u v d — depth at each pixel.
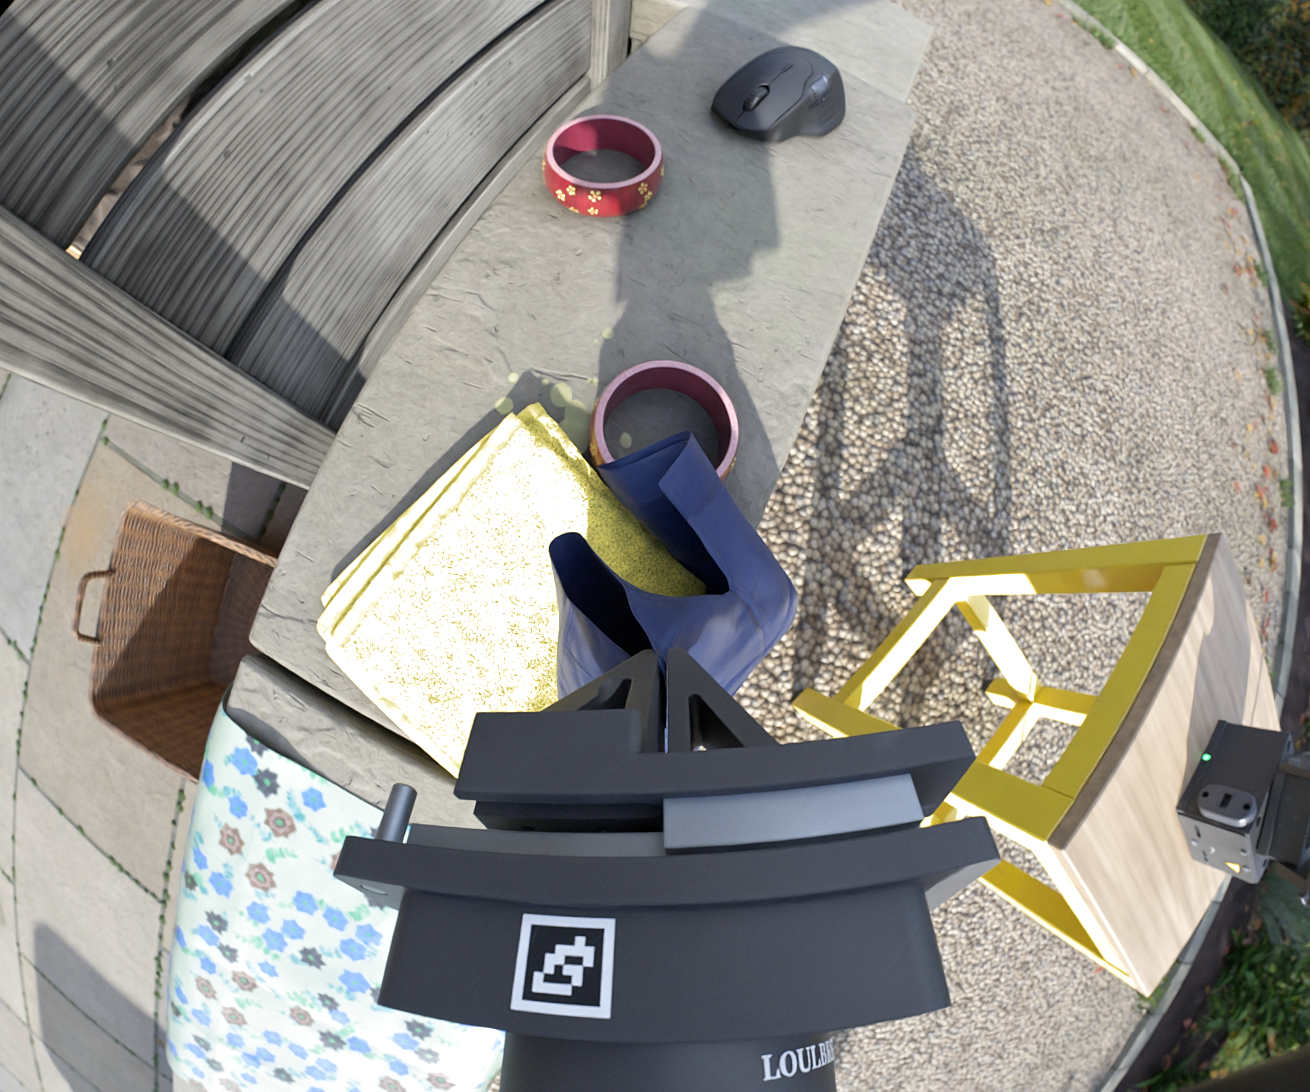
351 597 0.231
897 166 0.312
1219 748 0.244
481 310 0.260
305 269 0.224
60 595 0.646
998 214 0.890
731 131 0.292
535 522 0.242
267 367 0.235
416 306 0.256
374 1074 0.214
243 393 0.211
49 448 0.653
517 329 0.262
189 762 0.482
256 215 0.170
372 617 0.229
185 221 0.135
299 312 0.238
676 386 0.264
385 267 0.293
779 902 0.057
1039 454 0.844
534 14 0.250
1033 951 0.785
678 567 0.247
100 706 0.453
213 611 0.687
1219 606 0.264
